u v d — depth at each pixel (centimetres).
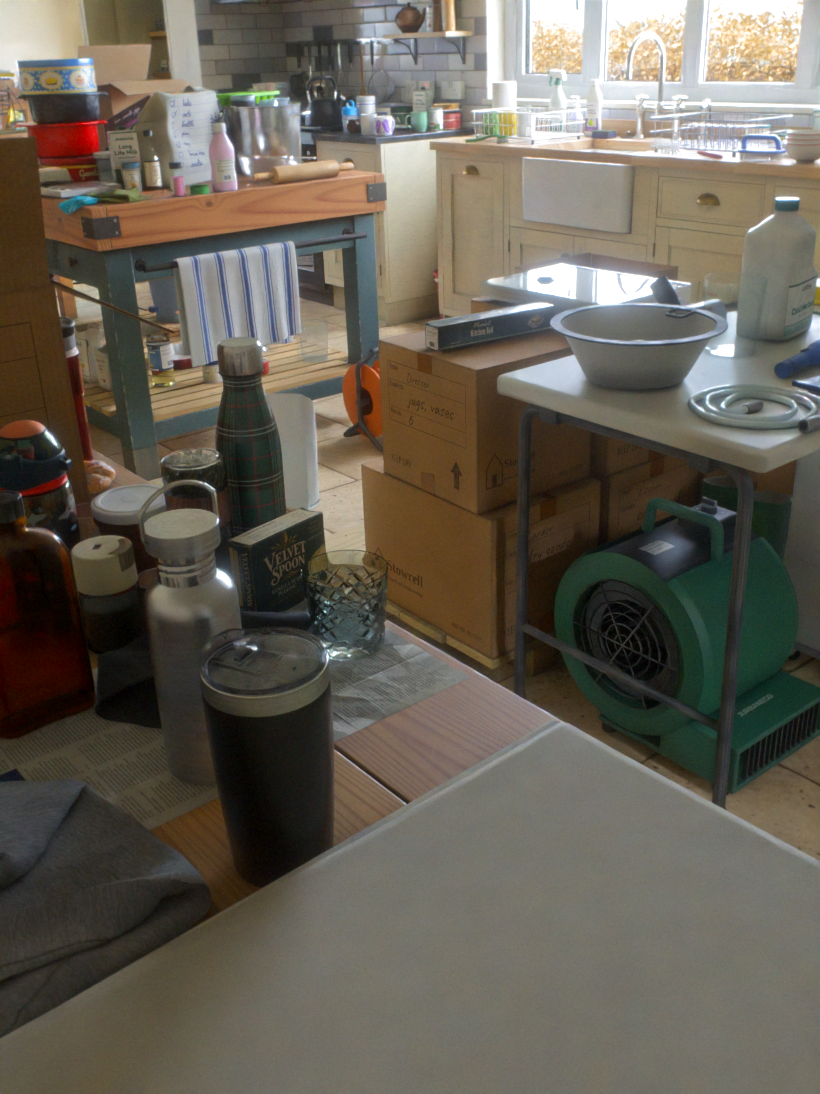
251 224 359.5
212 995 64.2
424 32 563.2
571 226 444.3
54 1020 62.9
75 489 132.1
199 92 371.9
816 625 238.7
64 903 72.2
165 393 386.7
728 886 71.1
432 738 93.0
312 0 571.8
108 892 72.4
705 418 178.8
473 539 230.5
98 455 160.9
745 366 207.3
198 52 627.1
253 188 357.5
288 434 334.0
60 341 125.3
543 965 65.5
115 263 337.5
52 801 83.1
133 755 92.0
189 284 345.8
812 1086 57.5
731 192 385.6
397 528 252.2
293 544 113.1
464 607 240.3
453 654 258.3
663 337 209.0
